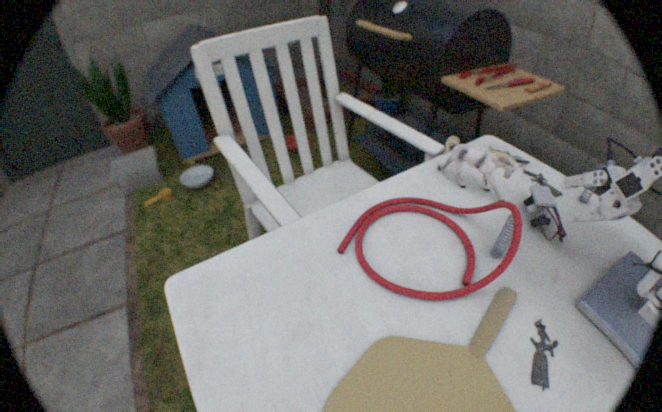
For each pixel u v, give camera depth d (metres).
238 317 0.409
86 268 1.380
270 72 1.841
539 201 0.462
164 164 2.002
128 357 1.064
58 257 1.442
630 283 0.381
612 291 0.377
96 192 1.828
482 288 0.421
